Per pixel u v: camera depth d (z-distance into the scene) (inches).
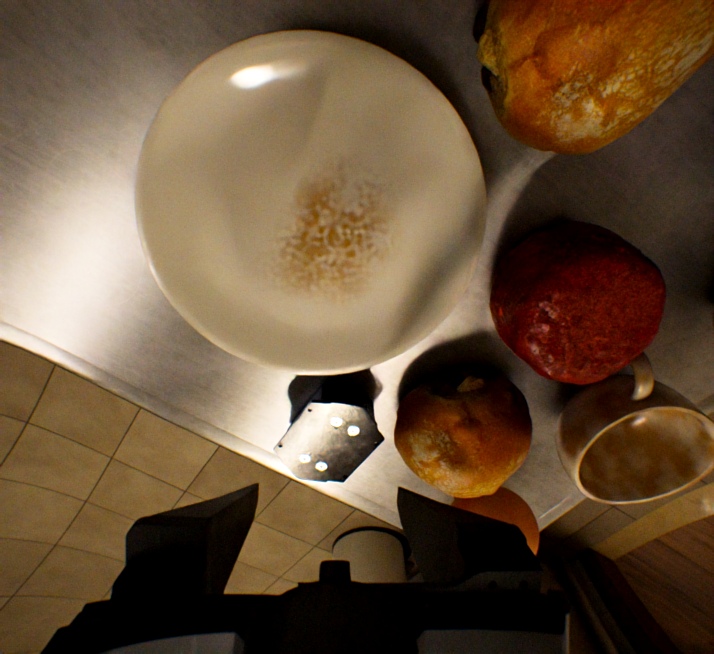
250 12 8.04
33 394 54.45
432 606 5.75
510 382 11.75
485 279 10.81
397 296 10.48
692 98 8.97
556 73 7.00
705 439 10.73
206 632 5.26
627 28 6.37
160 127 8.23
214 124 8.51
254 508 8.48
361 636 4.37
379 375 12.17
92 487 63.00
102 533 68.20
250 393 12.39
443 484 11.14
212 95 8.11
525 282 9.01
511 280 9.48
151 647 5.21
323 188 9.21
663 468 11.71
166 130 8.30
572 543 71.88
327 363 11.03
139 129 8.97
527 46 6.92
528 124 7.81
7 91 8.73
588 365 9.23
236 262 10.00
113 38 8.25
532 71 7.11
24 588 72.81
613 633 65.32
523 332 9.05
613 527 69.98
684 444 11.41
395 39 8.28
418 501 7.86
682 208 10.01
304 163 8.99
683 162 9.52
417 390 11.72
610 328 8.77
